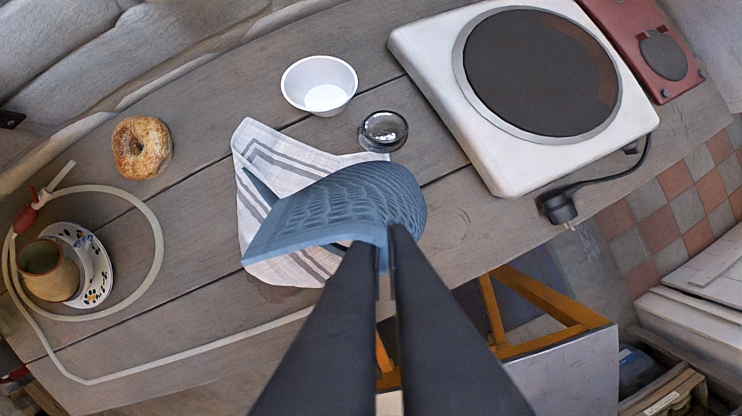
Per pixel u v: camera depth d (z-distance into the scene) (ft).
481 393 0.176
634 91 1.273
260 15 1.358
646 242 4.368
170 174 1.484
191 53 1.402
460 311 0.252
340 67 1.232
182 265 1.503
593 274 4.375
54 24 0.724
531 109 1.240
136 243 1.498
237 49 1.460
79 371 1.531
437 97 1.305
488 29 1.225
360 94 1.480
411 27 1.260
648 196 4.332
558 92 1.237
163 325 1.515
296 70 1.223
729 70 1.399
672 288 4.399
